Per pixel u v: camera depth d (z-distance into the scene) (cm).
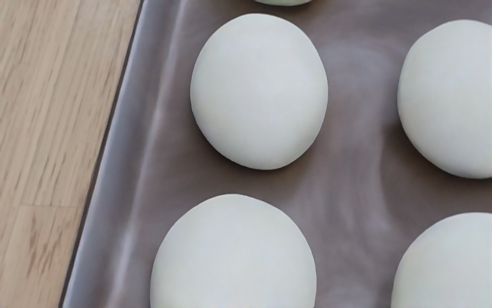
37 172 48.2
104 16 54.4
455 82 42.6
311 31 51.9
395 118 47.8
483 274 36.6
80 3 55.2
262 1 52.4
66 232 45.9
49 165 48.4
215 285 37.7
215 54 45.2
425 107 43.4
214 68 44.8
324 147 47.2
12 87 51.8
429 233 38.9
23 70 52.5
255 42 44.6
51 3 55.5
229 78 44.2
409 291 38.1
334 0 53.2
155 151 48.1
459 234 37.9
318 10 52.8
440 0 52.4
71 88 51.4
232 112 44.1
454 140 42.9
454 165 43.7
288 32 45.6
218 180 46.6
